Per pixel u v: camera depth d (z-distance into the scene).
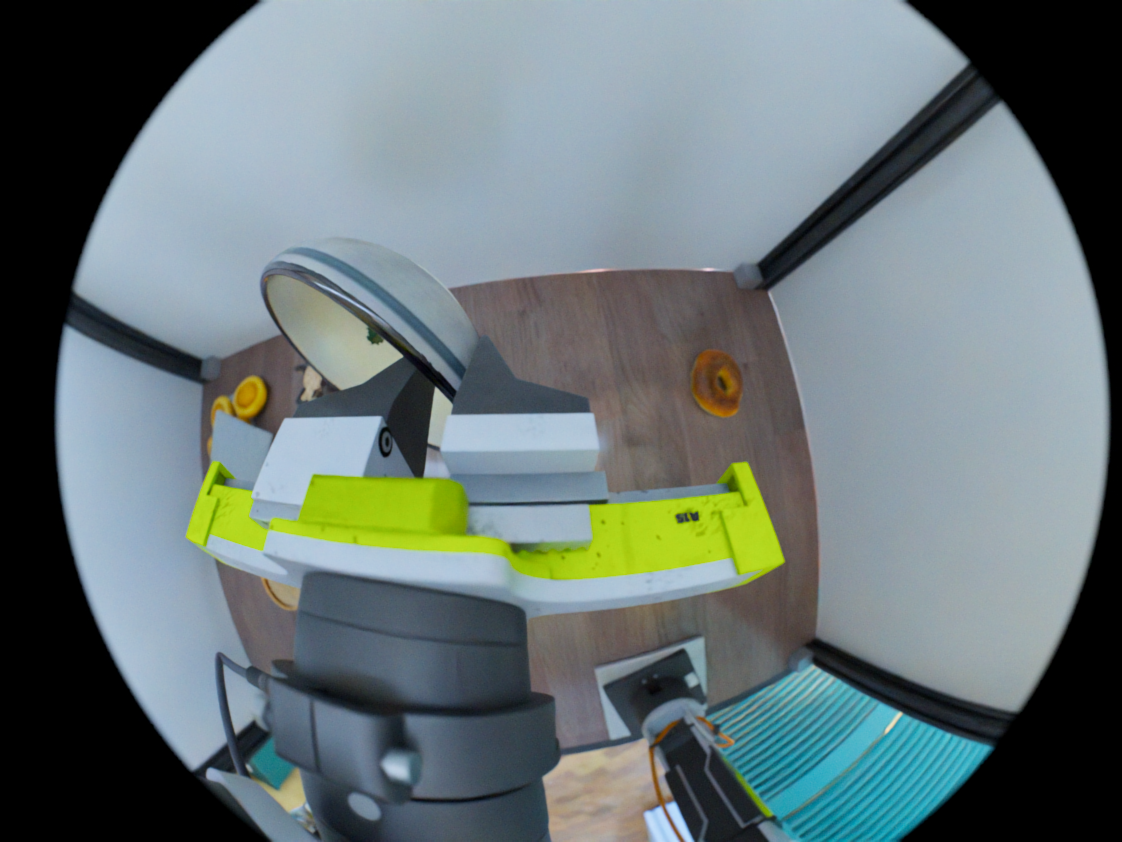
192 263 0.155
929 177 0.148
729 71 0.148
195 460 0.321
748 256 0.487
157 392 0.217
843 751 0.316
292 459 0.063
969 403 0.191
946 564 0.209
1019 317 0.092
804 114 0.177
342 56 0.075
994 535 0.136
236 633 0.290
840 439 0.433
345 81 0.100
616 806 1.019
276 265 0.078
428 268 0.396
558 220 0.361
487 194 0.291
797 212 0.353
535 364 0.462
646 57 0.144
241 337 0.353
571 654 0.406
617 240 0.422
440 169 0.238
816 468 0.495
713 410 0.470
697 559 0.071
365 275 0.087
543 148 0.243
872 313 0.329
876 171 0.211
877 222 0.266
